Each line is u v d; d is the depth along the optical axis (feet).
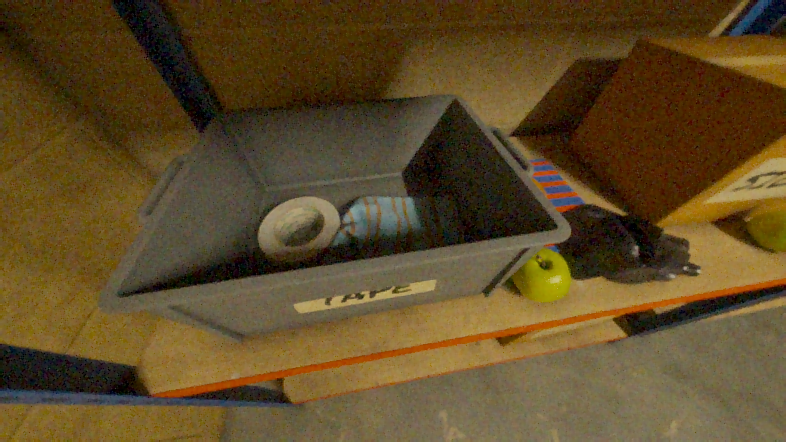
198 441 2.043
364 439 2.312
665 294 1.166
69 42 1.230
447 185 1.616
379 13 1.342
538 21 1.499
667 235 1.226
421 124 1.467
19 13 1.127
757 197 1.298
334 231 1.189
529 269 1.040
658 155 1.348
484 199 1.174
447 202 1.511
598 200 1.585
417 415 2.431
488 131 1.124
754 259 1.298
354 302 0.892
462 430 2.359
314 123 1.343
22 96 1.193
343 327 1.057
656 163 1.361
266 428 2.359
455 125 1.406
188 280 0.843
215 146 1.121
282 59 1.435
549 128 2.166
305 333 1.040
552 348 2.559
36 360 0.687
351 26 1.367
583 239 1.223
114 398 0.785
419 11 1.364
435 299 1.078
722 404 2.504
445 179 1.640
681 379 2.645
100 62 1.310
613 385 2.605
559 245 1.340
